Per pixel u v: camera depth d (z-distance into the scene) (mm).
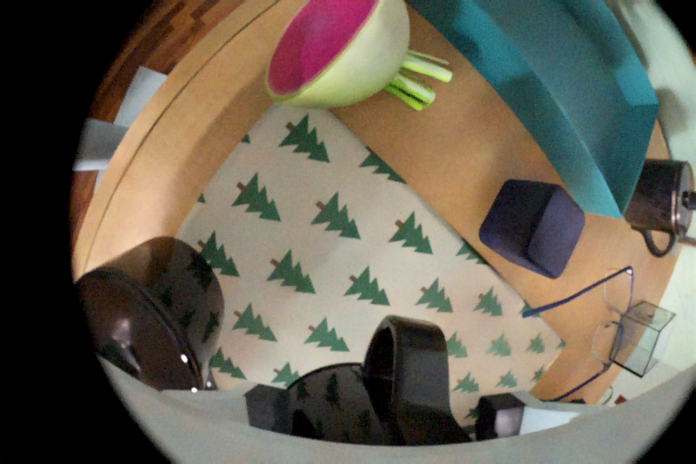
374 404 90
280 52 138
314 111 171
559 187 179
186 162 148
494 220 209
